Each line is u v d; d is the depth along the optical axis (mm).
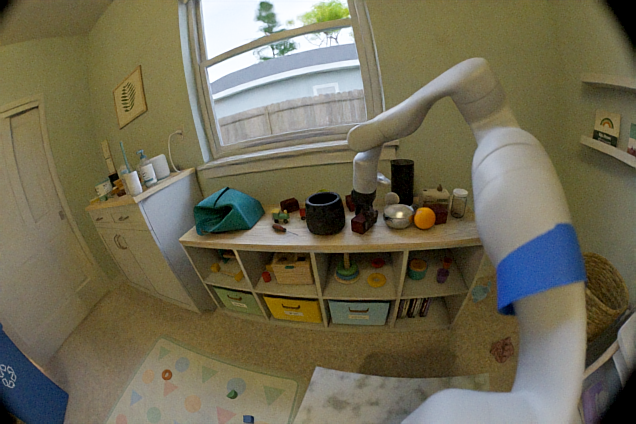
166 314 1162
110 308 1161
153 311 1182
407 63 663
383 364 743
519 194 90
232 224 846
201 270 1008
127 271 1219
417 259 836
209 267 1074
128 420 377
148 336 962
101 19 663
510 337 550
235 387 705
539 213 75
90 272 1199
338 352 856
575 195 470
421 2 495
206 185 1177
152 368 738
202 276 1009
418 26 564
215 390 679
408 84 706
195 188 1142
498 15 377
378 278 856
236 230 893
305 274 881
